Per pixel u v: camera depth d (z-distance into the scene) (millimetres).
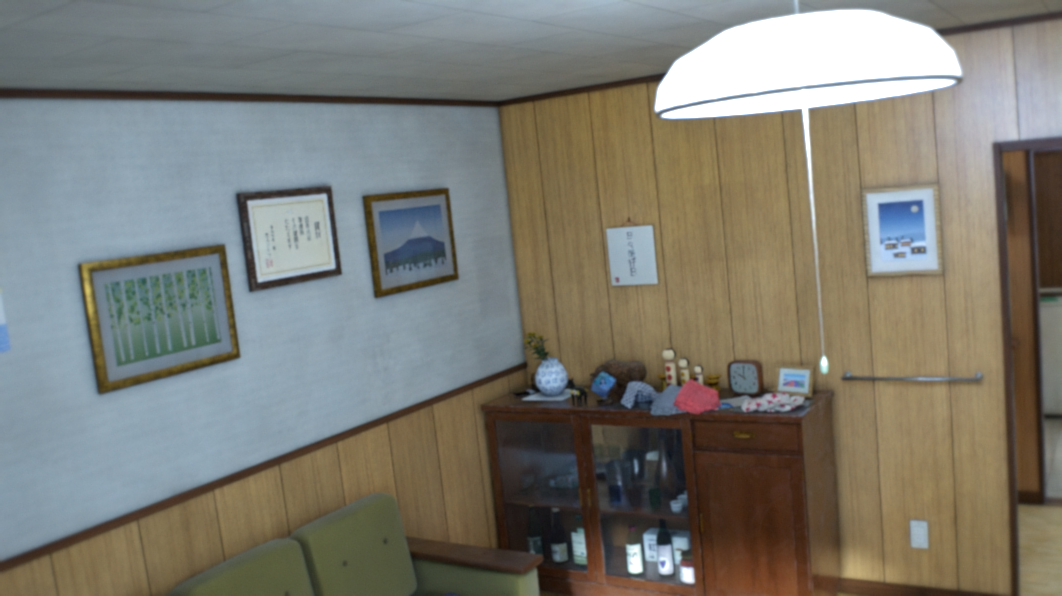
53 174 2942
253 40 2542
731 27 3241
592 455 4466
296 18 2322
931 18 3480
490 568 3639
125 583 3112
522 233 5051
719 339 4557
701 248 4534
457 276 4640
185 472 3328
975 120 3817
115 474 3096
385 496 3782
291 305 3770
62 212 2965
